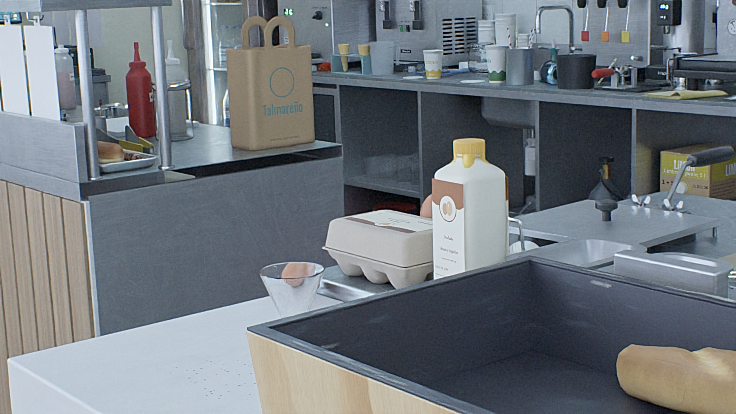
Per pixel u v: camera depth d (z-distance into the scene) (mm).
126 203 2464
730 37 3774
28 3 2328
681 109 3523
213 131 3141
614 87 3847
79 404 1185
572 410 1004
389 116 5077
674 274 1099
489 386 1069
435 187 1400
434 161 4574
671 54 4035
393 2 5064
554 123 4070
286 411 950
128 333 1410
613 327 1086
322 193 2796
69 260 2487
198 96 5854
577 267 1127
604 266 1355
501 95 4112
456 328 1103
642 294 1060
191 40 5823
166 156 2521
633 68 3839
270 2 5418
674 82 3815
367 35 5193
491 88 4145
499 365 1126
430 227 1489
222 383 1223
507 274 1146
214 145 2870
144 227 2499
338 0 5065
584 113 4165
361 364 866
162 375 1255
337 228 1545
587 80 3919
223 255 2638
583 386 1061
